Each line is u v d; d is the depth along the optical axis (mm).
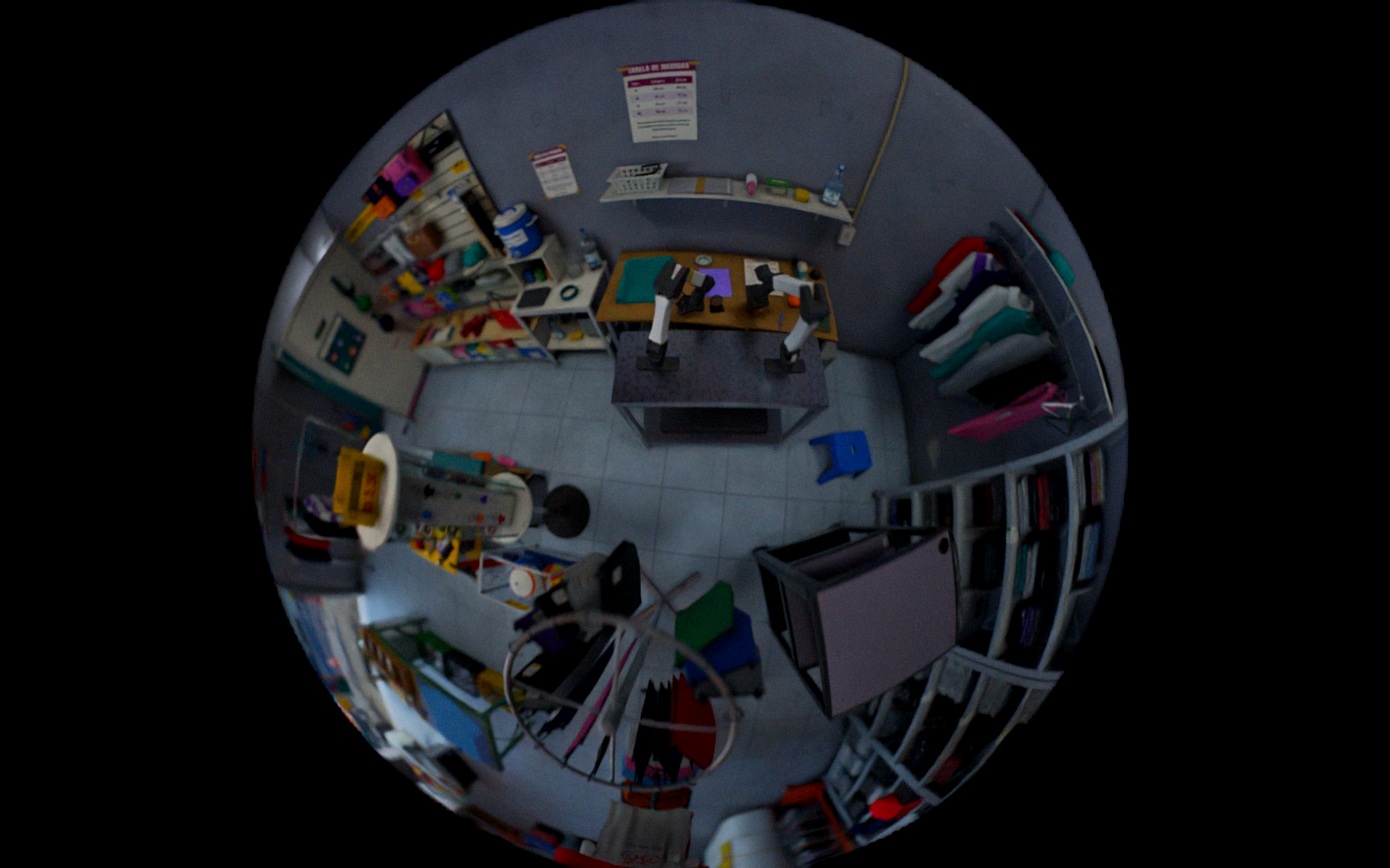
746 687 602
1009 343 568
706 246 1387
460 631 1532
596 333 1883
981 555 818
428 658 1399
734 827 714
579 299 1429
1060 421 492
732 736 452
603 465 1918
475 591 1648
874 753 773
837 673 625
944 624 623
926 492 1324
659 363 1127
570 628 692
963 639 750
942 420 1487
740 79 434
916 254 1046
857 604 690
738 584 1668
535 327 1774
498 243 1217
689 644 685
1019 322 552
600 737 1305
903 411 1965
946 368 1047
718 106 582
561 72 329
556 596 755
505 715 1305
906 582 693
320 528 523
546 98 453
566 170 881
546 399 2083
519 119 522
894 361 2095
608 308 1308
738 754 1242
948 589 663
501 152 675
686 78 450
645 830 283
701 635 696
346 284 832
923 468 1667
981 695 371
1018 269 591
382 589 1568
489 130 515
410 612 1533
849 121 500
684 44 266
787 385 1133
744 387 1135
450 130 381
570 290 1458
